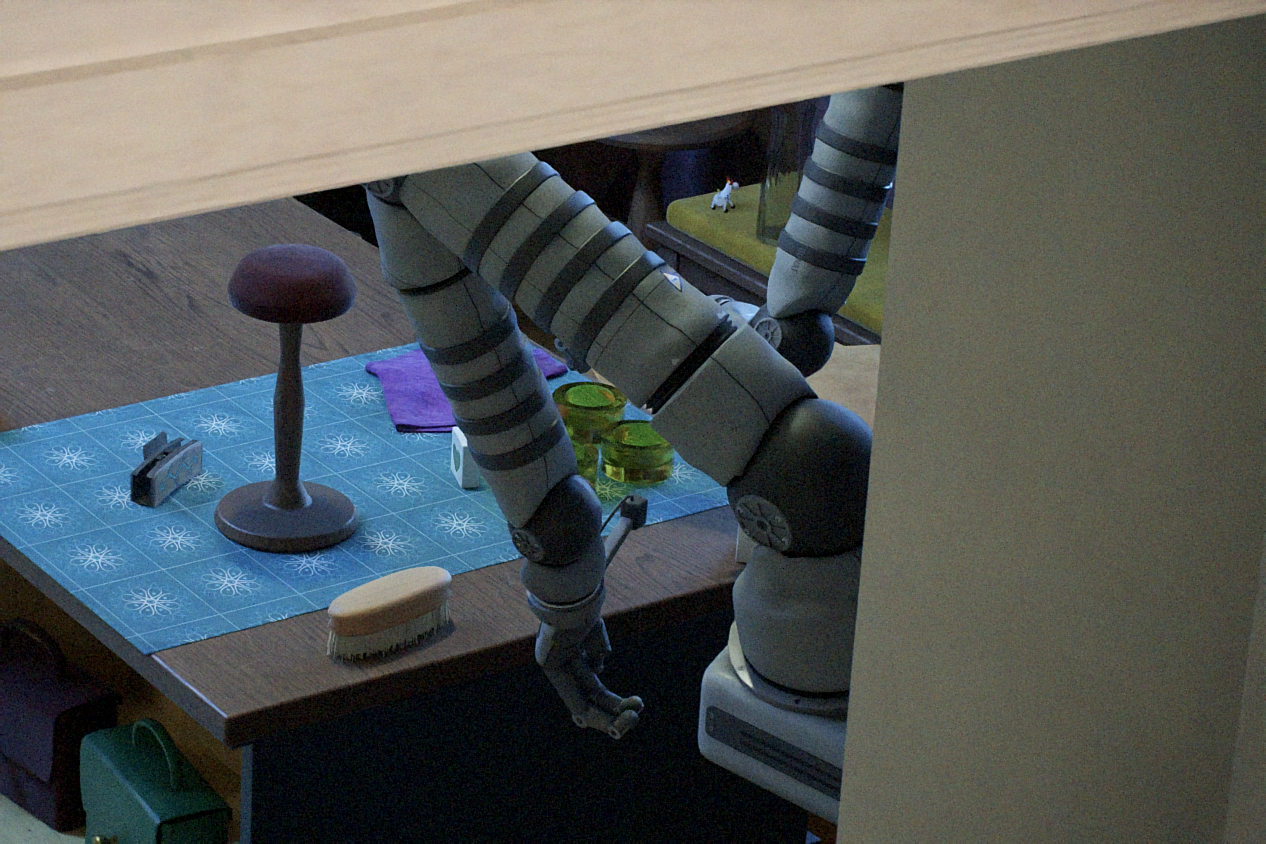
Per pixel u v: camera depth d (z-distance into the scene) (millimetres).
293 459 3419
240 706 3120
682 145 5711
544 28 924
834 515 2733
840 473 2729
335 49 891
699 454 2761
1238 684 1598
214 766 3865
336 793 3220
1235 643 1595
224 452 3595
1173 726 1638
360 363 3813
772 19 965
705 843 3500
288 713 3136
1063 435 1665
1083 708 1687
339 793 3222
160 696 3972
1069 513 1671
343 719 3196
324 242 4131
